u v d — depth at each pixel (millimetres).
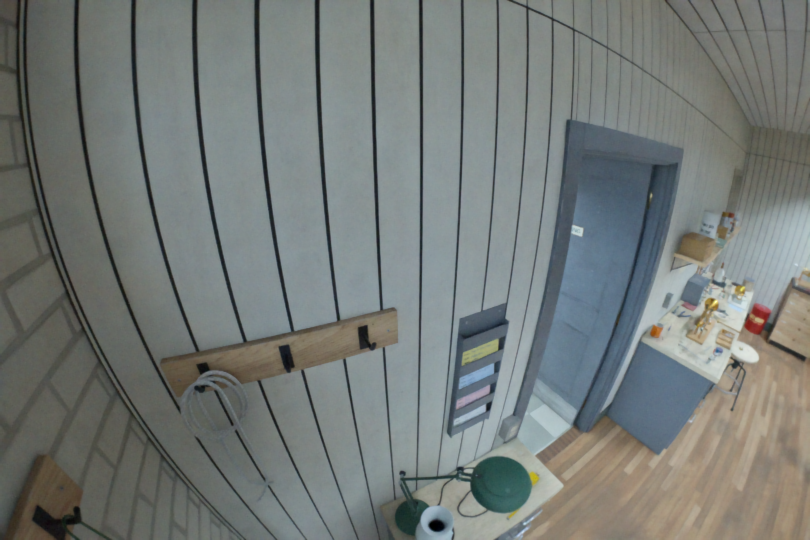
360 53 447
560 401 2099
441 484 1023
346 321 596
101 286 367
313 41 408
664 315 1977
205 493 586
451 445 995
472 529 837
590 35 659
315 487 756
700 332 1571
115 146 323
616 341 1664
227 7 330
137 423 451
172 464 518
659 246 1356
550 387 2192
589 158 1614
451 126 571
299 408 631
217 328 489
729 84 1460
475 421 951
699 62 1092
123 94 305
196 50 335
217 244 448
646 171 1305
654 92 906
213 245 445
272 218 479
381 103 495
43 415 217
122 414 412
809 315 1857
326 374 633
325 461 732
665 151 1053
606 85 753
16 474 137
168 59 320
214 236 442
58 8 201
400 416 798
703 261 1365
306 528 821
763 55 848
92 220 335
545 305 911
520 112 636
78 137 288
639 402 1770
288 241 504
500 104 605
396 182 560
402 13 449
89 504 230
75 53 244
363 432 755
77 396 301
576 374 1946
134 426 436
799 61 701
